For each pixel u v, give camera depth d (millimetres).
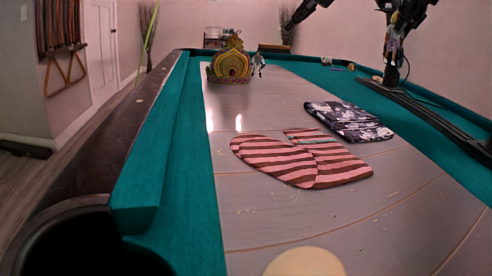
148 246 135
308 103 421
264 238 146
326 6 398
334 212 164
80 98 1756
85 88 1855
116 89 2764
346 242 127
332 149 269
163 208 177
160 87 422
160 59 4130
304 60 1254
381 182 193
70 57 1508
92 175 157
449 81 899
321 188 201
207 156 265
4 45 972
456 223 86
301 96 527
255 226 159
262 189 206
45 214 100
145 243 137
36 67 1081
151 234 147
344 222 150
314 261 77
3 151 1143
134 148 205
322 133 323
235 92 535
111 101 2447
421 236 98
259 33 4088
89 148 197
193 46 4091
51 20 1184
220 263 125
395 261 89
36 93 1146
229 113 402
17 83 1096
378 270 89
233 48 547
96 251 129
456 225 84
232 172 234
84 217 116
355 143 291
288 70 896
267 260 125
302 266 76
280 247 136
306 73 860
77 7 1477
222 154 269
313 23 3298
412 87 704
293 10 3625
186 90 538
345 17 2399
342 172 212
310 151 261
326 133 327
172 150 274
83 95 1816
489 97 496
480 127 292
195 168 240
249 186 211
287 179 214
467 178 135
